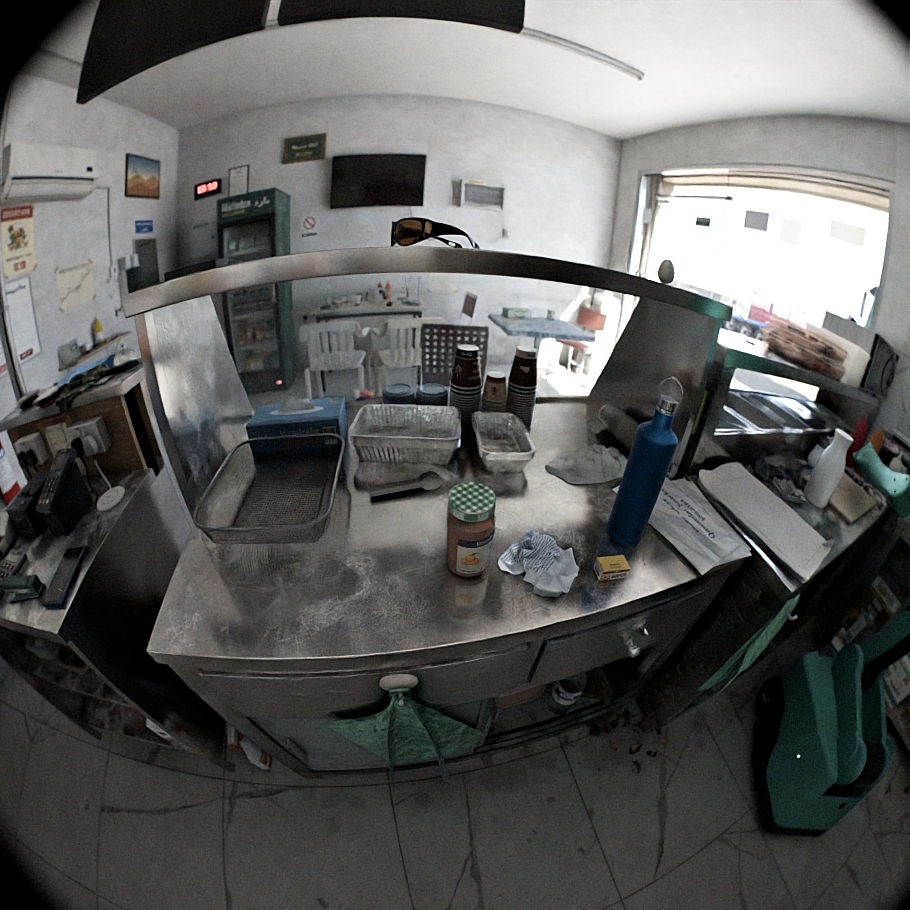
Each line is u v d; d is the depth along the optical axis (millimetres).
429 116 2515
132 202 1491
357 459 782
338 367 2559
